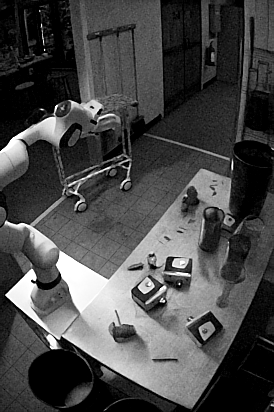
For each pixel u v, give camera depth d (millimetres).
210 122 4163
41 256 1054
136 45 3094
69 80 6119
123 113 3321
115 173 3265
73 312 1274
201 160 3427
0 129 4522
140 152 3612
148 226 2696
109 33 2619
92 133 1225
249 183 1318
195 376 923
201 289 1213
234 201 1467
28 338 1906
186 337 1052
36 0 5700
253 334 1830
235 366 1305
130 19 2797
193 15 3964
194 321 1045
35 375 923
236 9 4370
